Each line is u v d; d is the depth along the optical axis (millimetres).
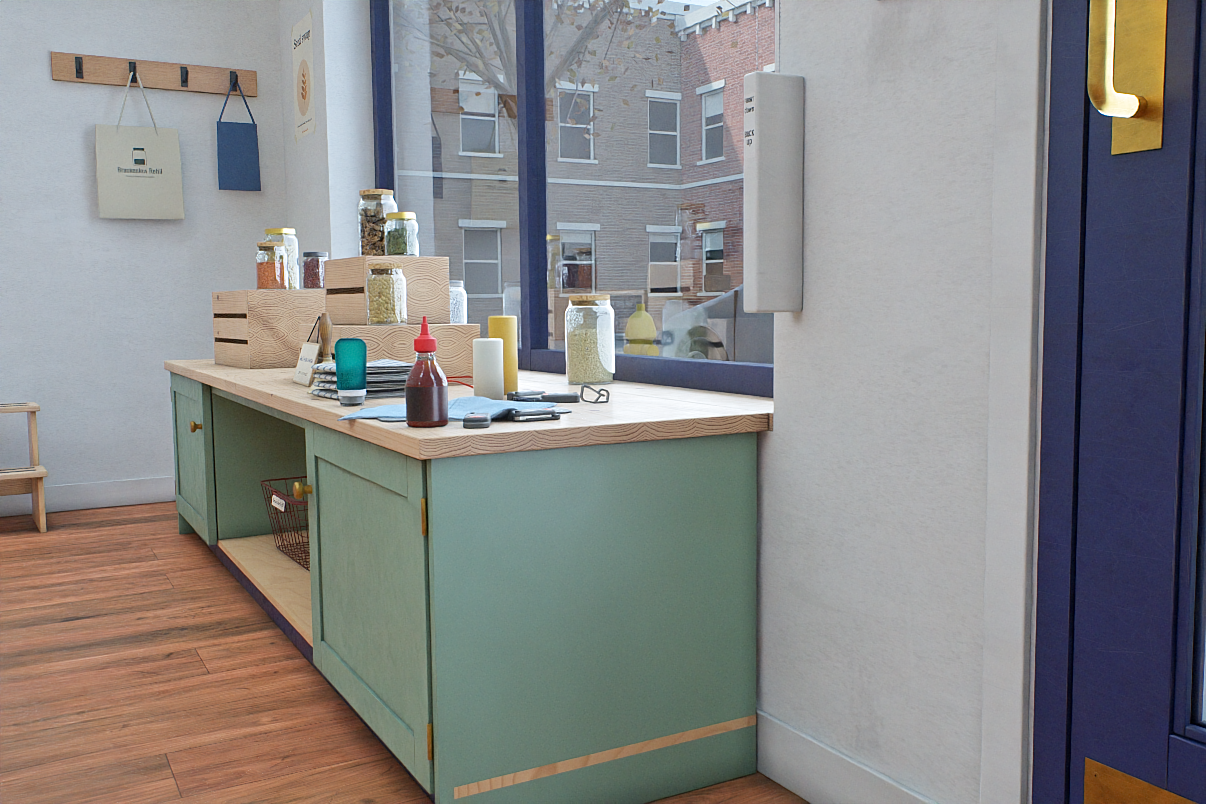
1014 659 1261
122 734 1906
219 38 4177
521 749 1509
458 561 1441
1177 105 1070
